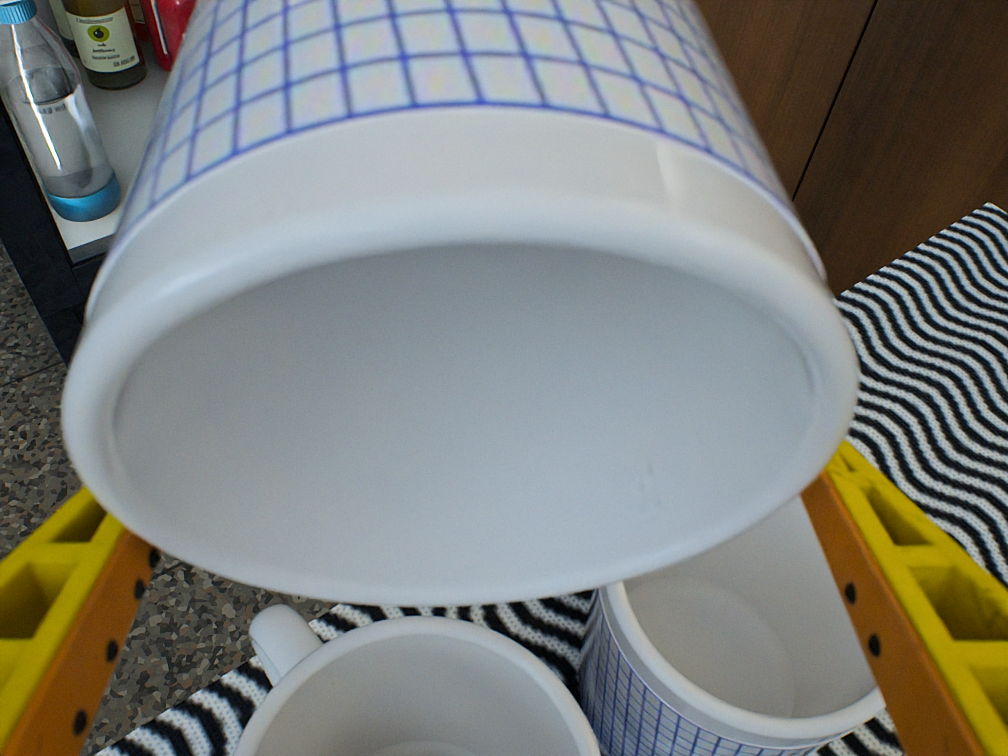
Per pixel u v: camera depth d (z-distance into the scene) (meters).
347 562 0.120
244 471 0.114
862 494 0.109
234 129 0.071
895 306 0.403
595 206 0.061
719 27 0.873
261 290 0.128
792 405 0.095
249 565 0.110
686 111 0.075
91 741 0.939
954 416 0.364
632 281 0.135
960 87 0.693
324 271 0.142
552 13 0.076
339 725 0.223
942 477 0.343
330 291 0.141
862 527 0.104
